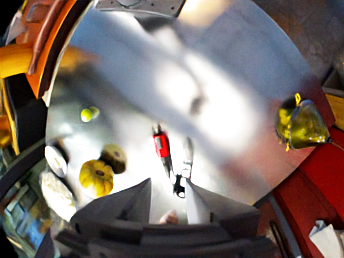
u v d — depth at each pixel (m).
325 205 0.765
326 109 0.243
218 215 0.051
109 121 0.249
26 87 0.228
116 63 0.208
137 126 0.254
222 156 0.280
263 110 0.246
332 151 0.909
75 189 0.335
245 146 0.273
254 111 0.247
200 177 0.299
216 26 0.191
